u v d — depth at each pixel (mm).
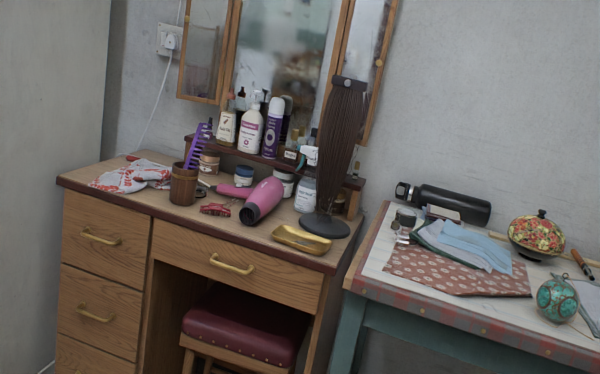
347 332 1063
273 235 1249
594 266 1349
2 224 1324
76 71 1452
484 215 1436
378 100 1522
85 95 1513
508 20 1380
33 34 1272
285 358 1391
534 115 1412
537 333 940
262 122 1541
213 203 1344
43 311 1565
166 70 1635
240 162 1691
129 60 1727
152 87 1724
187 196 1340
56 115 1417
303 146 1452
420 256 1162
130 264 1368
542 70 1383
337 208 1520
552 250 1236
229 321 1457
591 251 1445
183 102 1703
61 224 1548
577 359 910
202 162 1614
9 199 1326
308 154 1449
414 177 1541
